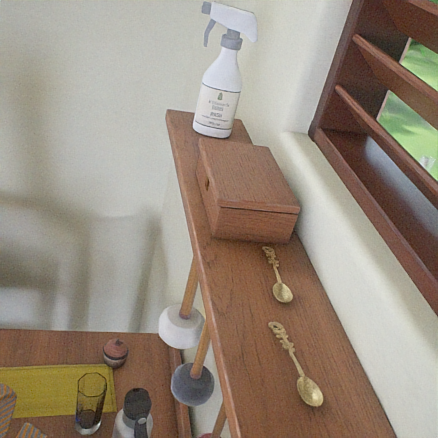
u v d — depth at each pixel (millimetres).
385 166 716
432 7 552
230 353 512
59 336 1347
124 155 1783
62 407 1178
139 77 1640
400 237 565
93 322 2191
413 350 465
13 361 1254
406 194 655
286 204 661
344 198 665
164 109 1714
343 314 586
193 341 1102
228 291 589
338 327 579
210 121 914
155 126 1742
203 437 846
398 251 564
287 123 811
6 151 1704
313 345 547
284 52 837
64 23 1514
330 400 491
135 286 2119
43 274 2008
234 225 663
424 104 587
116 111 1690
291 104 797
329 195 665
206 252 642
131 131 1738
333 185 689
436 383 434
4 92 1596
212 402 1066
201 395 961
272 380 495
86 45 1559
